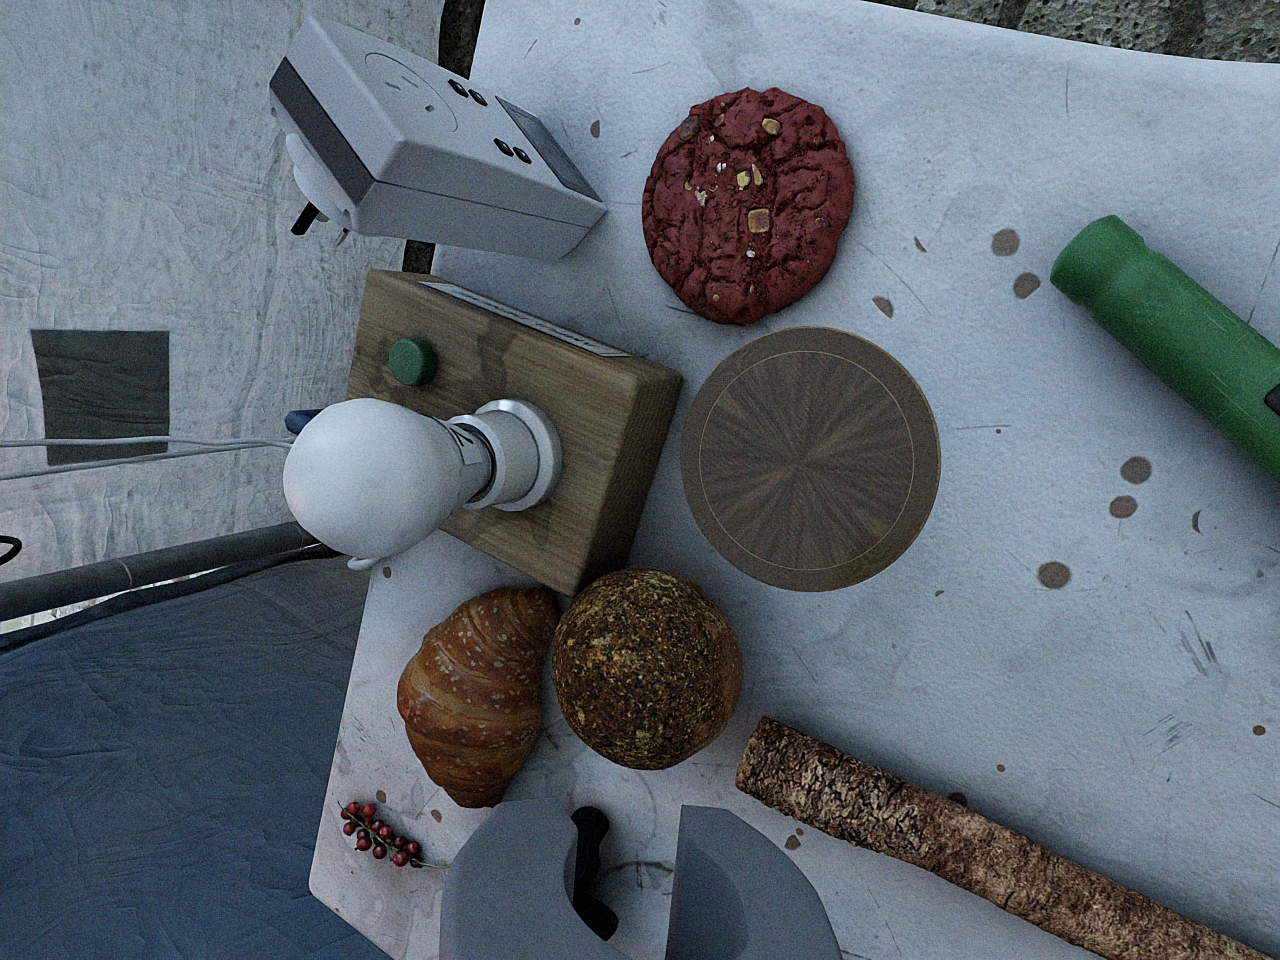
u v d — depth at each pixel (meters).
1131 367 0.333
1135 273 0.302
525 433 0.393
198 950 0.775
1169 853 0.359
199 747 1.001
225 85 1.018
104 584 1.091
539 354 0.400
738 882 0.187
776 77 0.376
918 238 0.361
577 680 0.383
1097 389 0.340
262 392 1.253
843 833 0.393
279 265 1.177
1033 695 0.373
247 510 1.313
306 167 0.322
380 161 0.304
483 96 0.386
